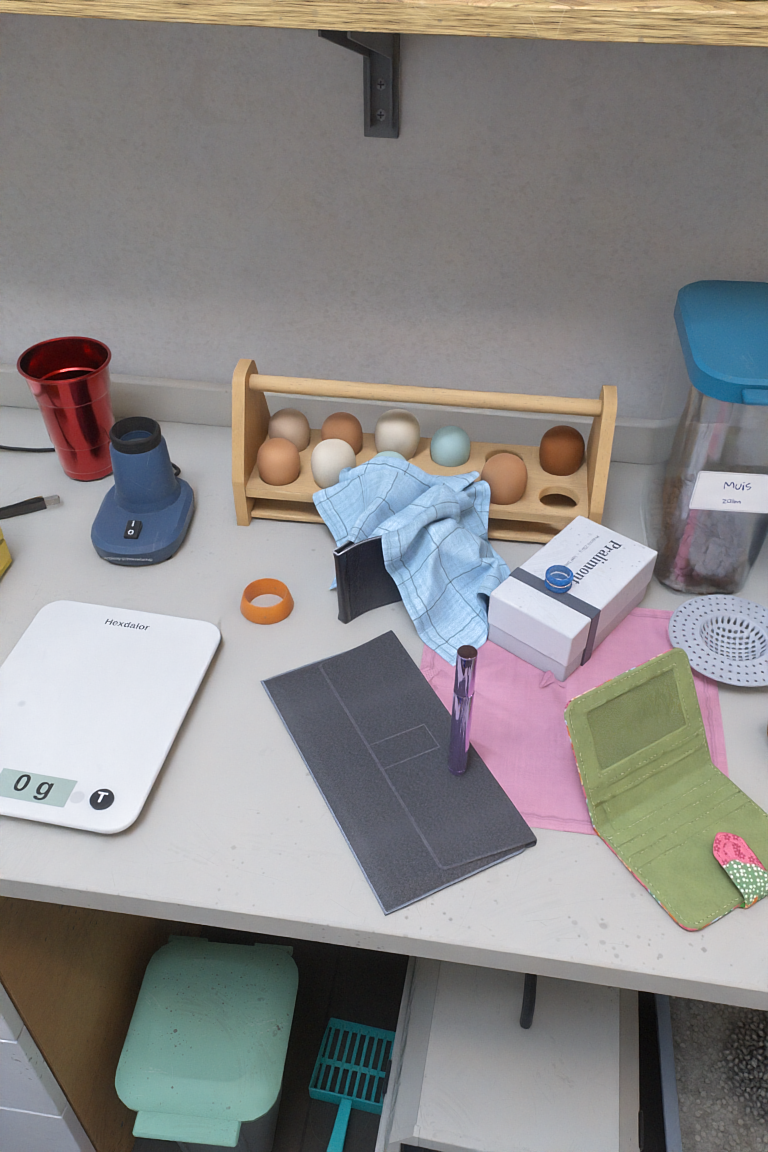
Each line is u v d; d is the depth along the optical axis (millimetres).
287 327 1038
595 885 686
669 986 649
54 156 952
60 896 696
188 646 832
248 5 618
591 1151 1096
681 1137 1329
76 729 765
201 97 893
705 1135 1330
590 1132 1110
